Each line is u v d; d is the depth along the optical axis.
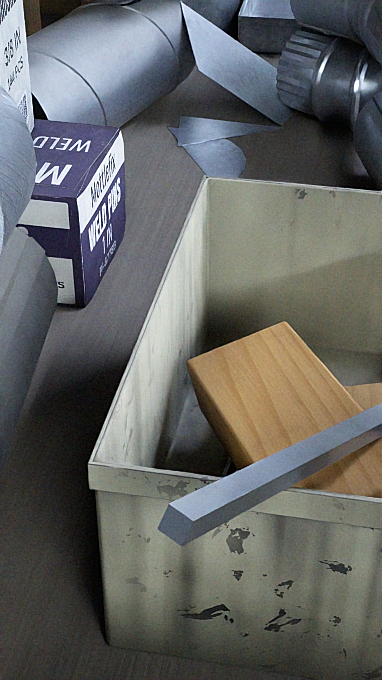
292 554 0.434
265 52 1.086
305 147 0.913
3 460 0.533
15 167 0.511
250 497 0.358
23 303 0.582
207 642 0.477
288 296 0.658
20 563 0.534
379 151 0.792
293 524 0.424
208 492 0.342
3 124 0.508
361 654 0.462
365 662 0.464
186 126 0.945
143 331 0.497
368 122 0.822
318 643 0.463
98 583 0.523
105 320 0.705
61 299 0.713
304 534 0.426
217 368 0.558
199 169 0.880
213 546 0.440
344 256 0.634
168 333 0.551
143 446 0.519
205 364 0.564
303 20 0.910
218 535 0.435
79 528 0.553
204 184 0.616
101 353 0.676
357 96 0.889
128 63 0.875
